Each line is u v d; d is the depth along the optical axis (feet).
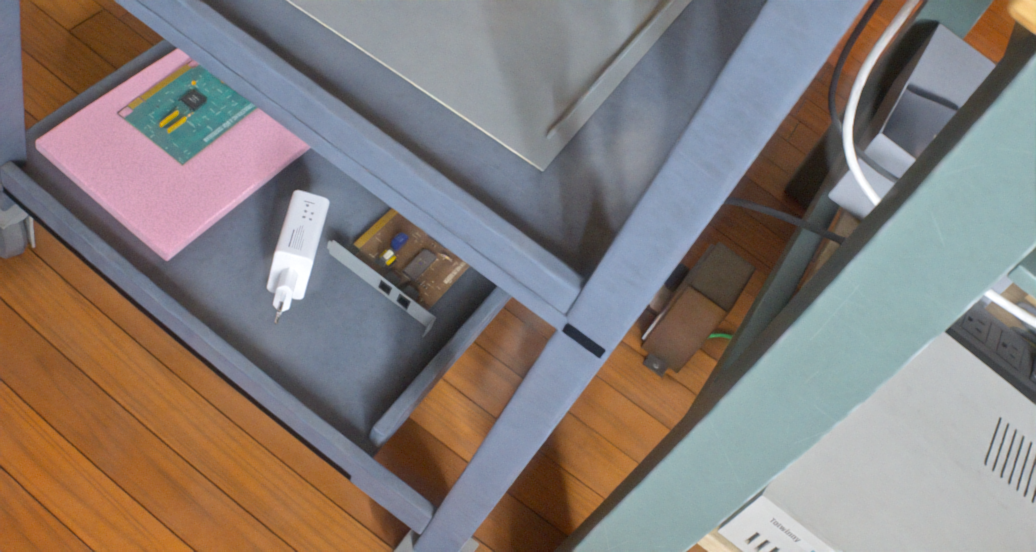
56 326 3.125
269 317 2.828
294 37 2.036
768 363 1.880
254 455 3.099
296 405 2.620
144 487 2.924
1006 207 1.441
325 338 2.847
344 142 1.878
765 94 1.362
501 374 3.555
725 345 3.946
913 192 1.521
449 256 3.135
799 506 2.351
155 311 2.703
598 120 2.168
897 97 3.340
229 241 2.930
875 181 3.266
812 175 4.458
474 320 2.950
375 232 3.097
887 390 2.655
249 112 3.164
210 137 3.065
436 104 2.047
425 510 2.563
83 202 2.846
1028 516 2.554
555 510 3.313
